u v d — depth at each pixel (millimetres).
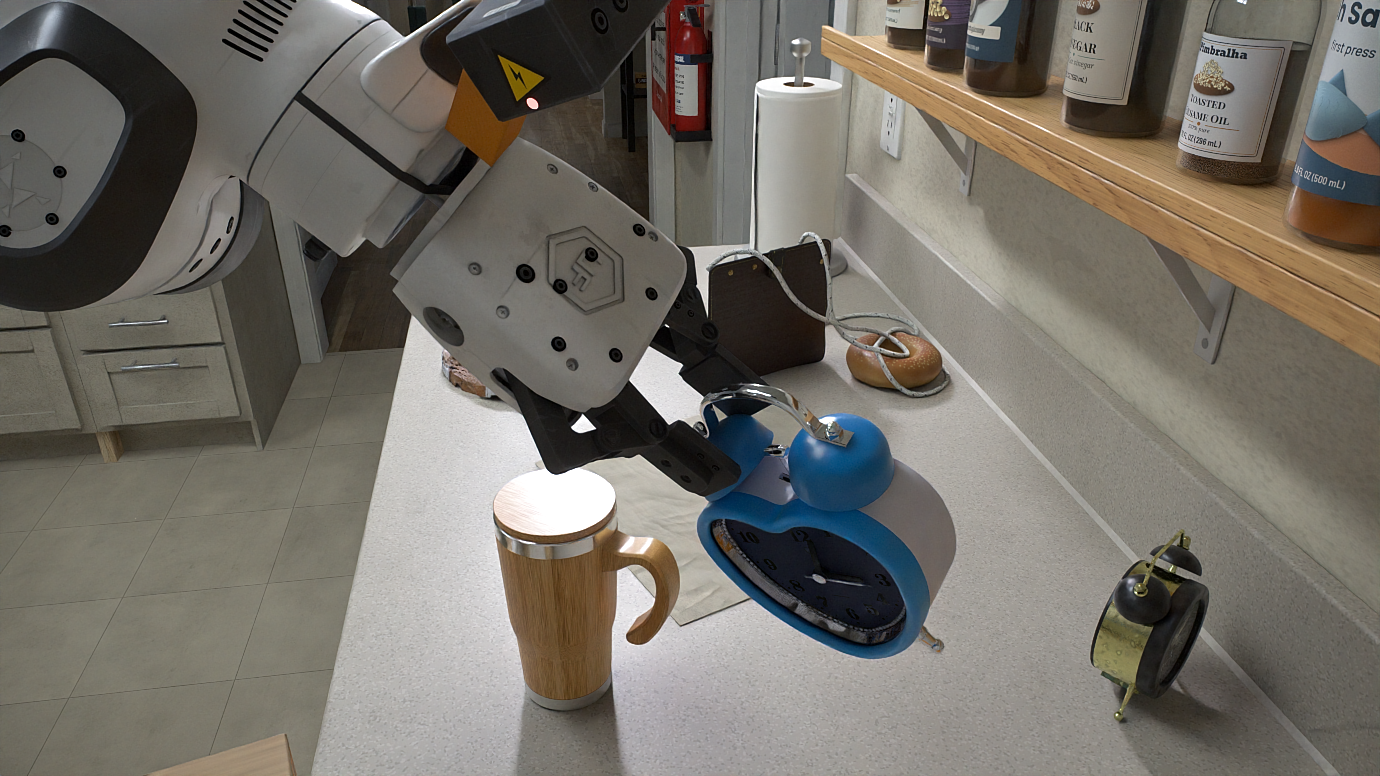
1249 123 551
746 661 691
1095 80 661
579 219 429
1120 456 802
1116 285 824
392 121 377
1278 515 659
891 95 1279
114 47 349
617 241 437
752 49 2314
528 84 312
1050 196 918
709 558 794
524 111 322
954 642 707
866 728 636
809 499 429
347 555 2312
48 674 1969
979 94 813
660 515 847
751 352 1051
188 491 2557
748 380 470
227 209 449
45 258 353
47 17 344
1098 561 790
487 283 395
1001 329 993
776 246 1341
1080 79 671
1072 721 641
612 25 309
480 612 738
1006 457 932
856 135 1446
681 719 643
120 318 2472
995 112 713
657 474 906
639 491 881
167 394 2590
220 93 368
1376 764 569
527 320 399
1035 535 822
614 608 636
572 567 587
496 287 396
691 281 483
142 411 2592
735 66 2337
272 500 2518
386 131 377
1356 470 593
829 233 1353
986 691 665
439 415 1009
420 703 657
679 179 3158
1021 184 971
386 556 799
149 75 353
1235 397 692
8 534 2391
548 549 578
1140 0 629
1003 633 715
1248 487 686
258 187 395
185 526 2418
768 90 1260
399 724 640
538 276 407
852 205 1425
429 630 720
